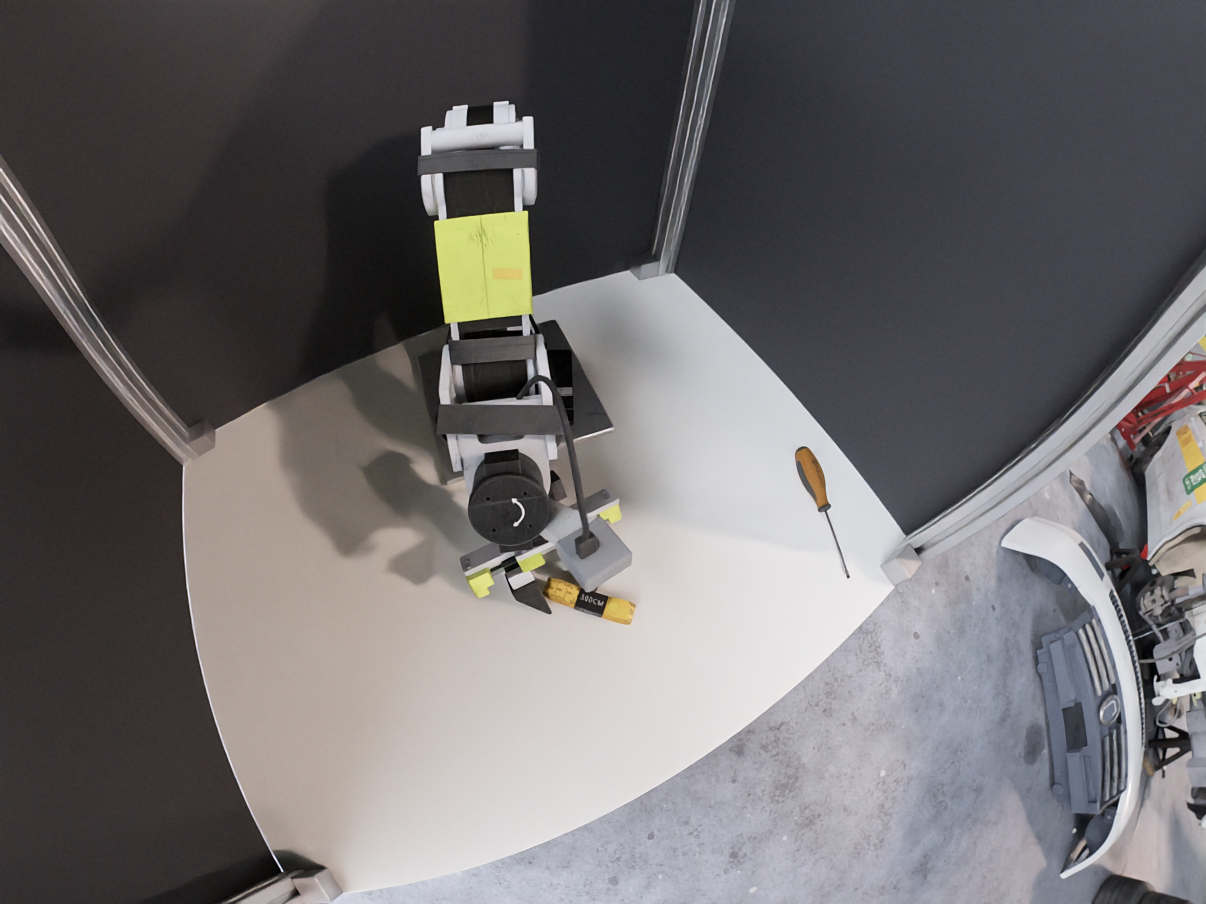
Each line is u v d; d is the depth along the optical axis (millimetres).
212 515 425
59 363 172
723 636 429
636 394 599
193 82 155
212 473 457
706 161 565
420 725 346
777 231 521
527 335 310
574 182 552
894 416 474
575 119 465
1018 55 120
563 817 310
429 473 503
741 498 524
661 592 452
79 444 204
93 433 234
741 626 436
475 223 264
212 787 200
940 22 163
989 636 1066
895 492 510
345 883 213
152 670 218
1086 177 133
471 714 361
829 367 546
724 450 561
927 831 674
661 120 521
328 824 255
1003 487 319
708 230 639
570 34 353
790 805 805
